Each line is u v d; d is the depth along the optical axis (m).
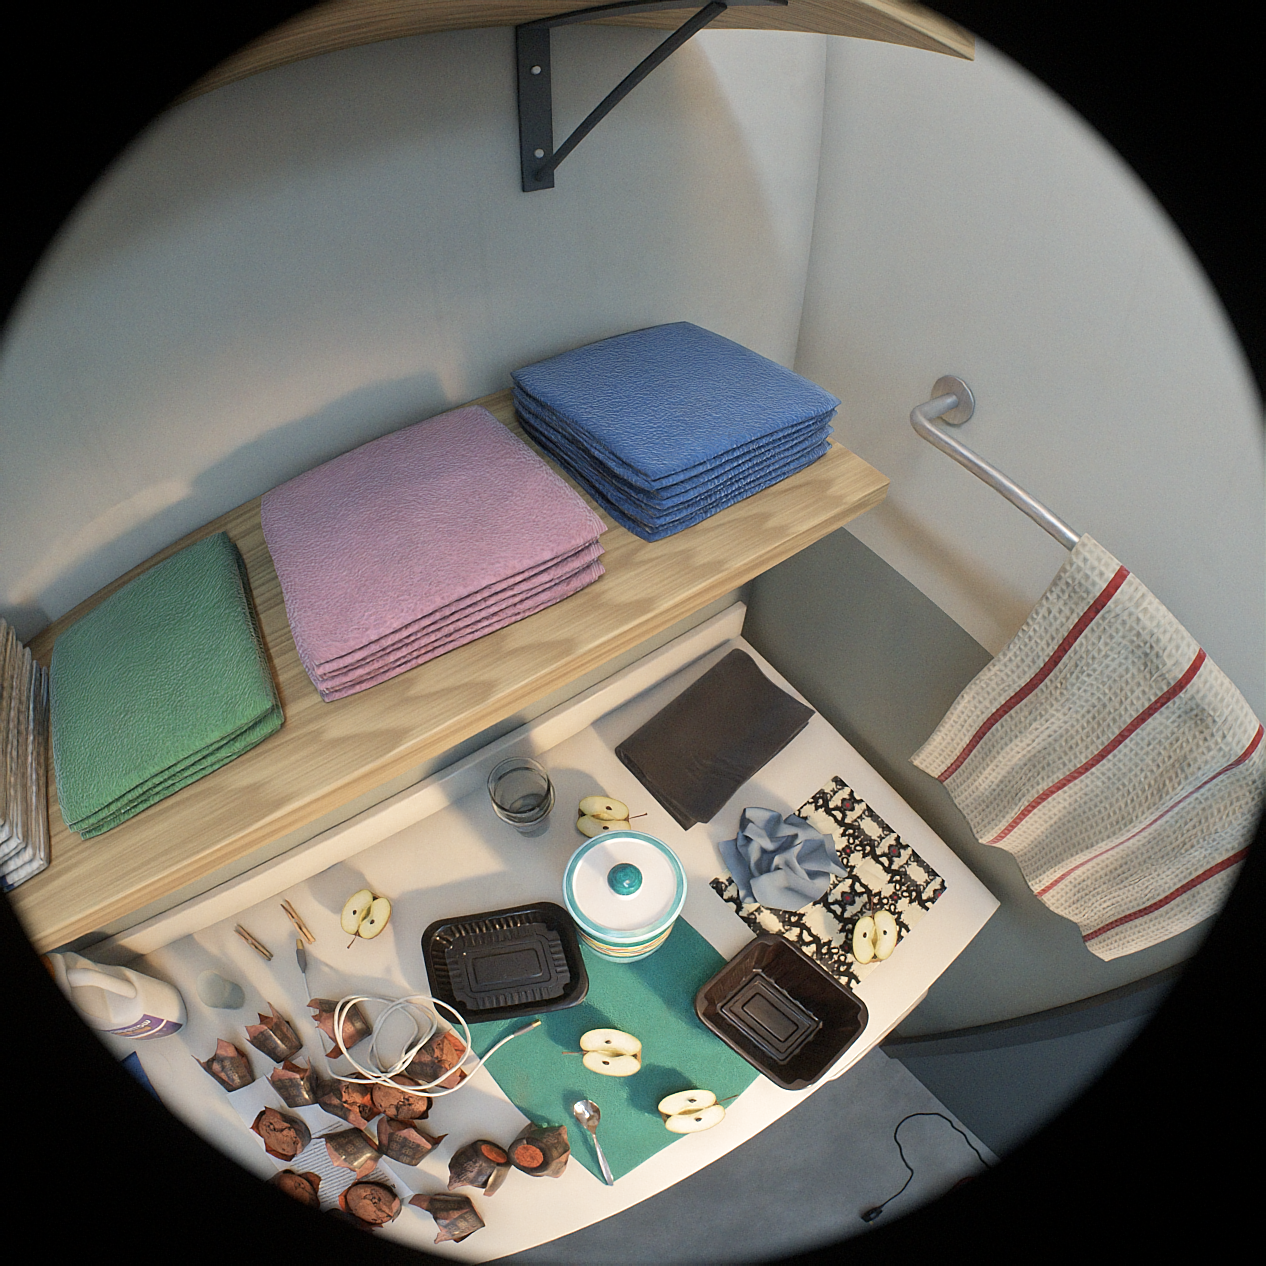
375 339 0.372
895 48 0.302
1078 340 0.349
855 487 0.383
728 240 0.482
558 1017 0.611
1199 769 0.283
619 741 0.867
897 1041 1.125
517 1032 0.589
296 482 0.340
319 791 0.248
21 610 0.284
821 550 0.766
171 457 0.324
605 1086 0.549
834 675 0.855
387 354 0.386
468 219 0.349
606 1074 0.539
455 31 0.233
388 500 0.322
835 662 0.841
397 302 0.363
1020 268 0.360
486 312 0.410
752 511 0.365
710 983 0.582
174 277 0.249
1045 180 0.287
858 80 0.359
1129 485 0.364
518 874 0.737
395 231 0.325
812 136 0.434
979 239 0.378
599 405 0.357
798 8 0.158
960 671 0.637
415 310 0.376
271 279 0.295
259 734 0.254
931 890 0.694
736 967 0.607
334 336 0.352
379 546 0.297
